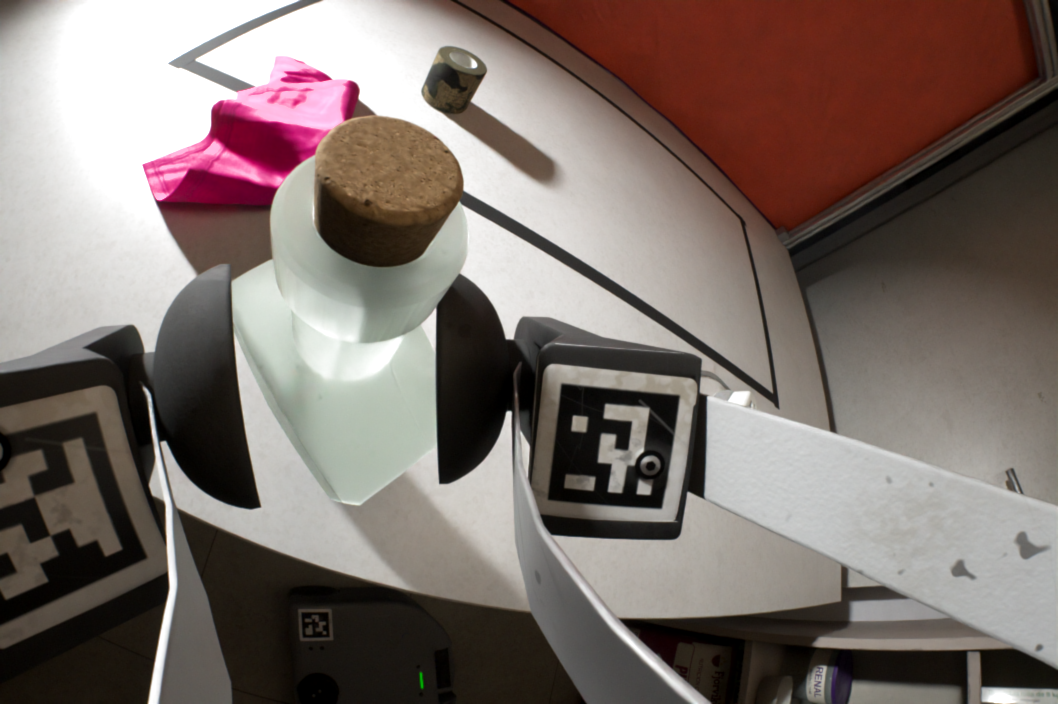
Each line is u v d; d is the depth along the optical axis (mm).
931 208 684
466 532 204
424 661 556
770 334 559
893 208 825
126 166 149
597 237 379
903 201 806
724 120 667
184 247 164
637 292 380
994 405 443
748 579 322
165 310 150
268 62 235
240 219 190
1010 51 292
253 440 159
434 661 565
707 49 550
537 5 552
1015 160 467
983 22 285
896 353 689
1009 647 197
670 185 549
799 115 603
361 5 330
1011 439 392
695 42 545
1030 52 271
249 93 212
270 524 149
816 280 988
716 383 405
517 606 200
